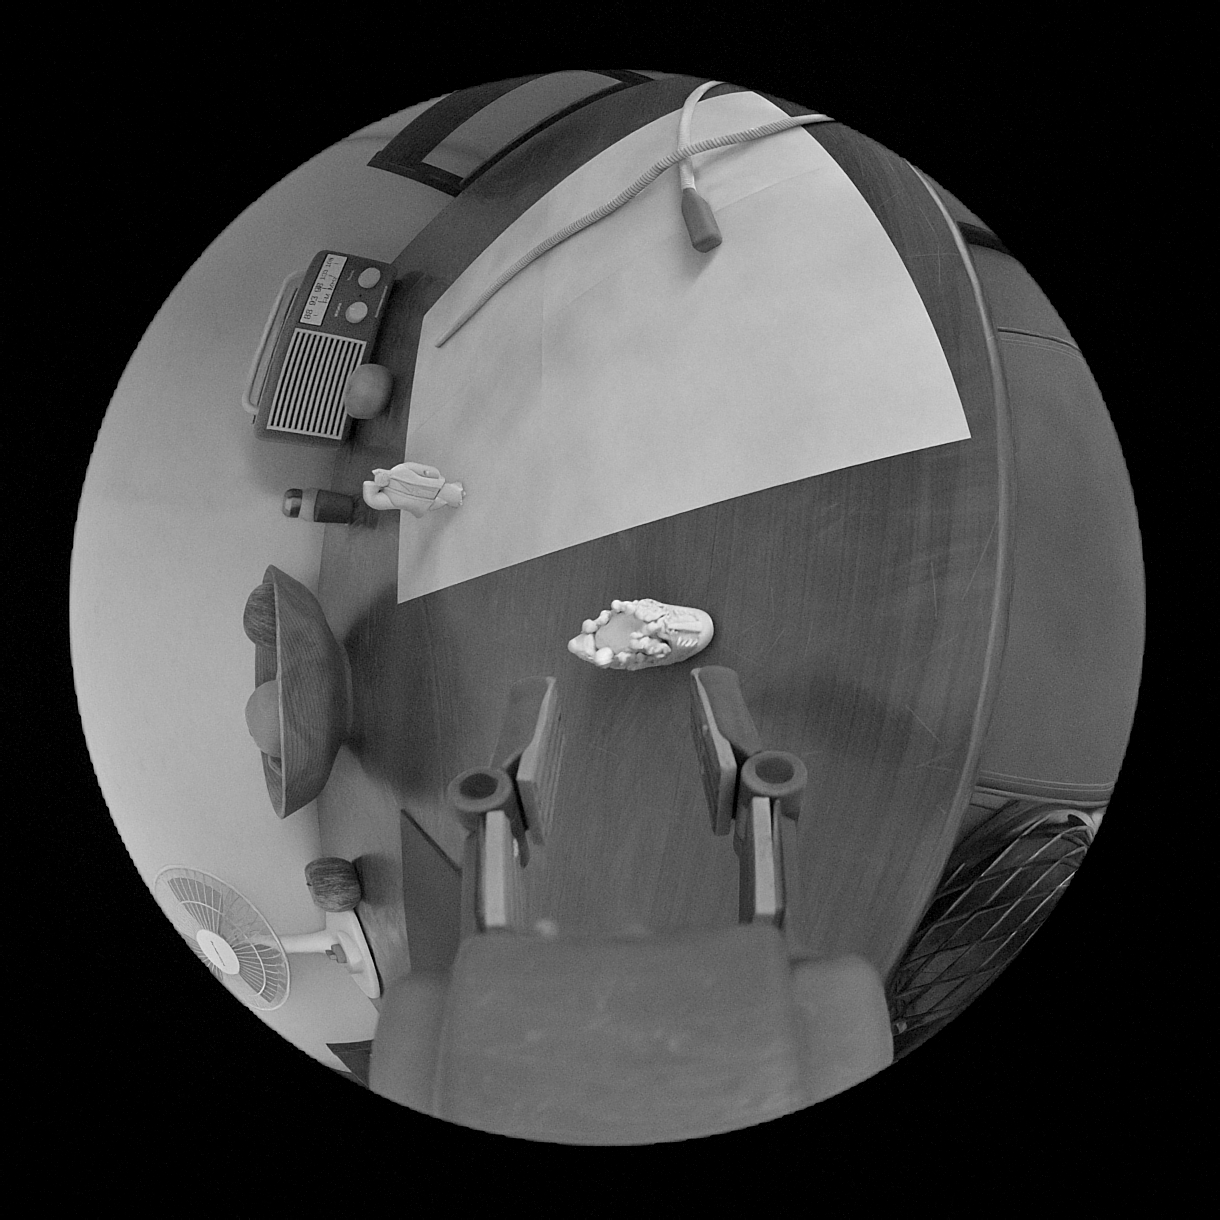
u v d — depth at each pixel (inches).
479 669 12.58
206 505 22.47
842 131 5.09
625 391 9.33
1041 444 11.61
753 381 7.29
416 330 18.72
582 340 10.39
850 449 6.16
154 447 19.10
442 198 27.54
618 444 9.39
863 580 6.04
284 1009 24.80
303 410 21.25
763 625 7.09
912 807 5.27
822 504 6.49
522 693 5.72
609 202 9.62
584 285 10.51
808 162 6.06
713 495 7.80
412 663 15.73
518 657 11.35
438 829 14.24
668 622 7.03
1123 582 8.99
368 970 20.90
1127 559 8.72
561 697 10.21
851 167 5.42
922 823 5.13
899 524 5.69
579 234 10.86
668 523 8.45
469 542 13.28
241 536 24.32
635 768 8.68
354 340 21.82
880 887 5.38
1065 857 12.81
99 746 16.58
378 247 25.82
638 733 8.68
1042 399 11.21
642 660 7.19
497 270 13.88
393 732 16.93
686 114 7.85
